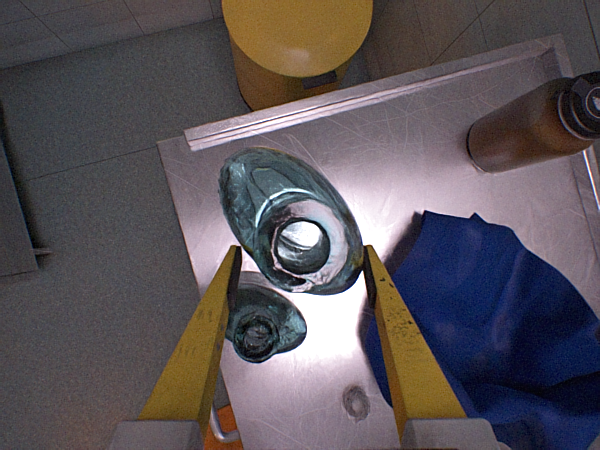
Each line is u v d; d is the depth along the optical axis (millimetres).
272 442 410
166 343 1232
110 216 1224
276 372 411
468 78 431
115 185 1226
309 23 839
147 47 1238
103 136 1225
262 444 409
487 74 432
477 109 431
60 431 1205
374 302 169
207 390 132
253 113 393
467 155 430
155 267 1232
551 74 430
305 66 851
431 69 407
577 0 504
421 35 899
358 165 420
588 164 419
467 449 109
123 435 112
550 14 549
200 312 155
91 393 1213
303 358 414
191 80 1247
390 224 422
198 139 390
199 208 407
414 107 426
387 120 423
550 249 435
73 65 1221
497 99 433
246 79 1017
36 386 1201
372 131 422
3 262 973
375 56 1192
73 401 1209
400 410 127
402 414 125
